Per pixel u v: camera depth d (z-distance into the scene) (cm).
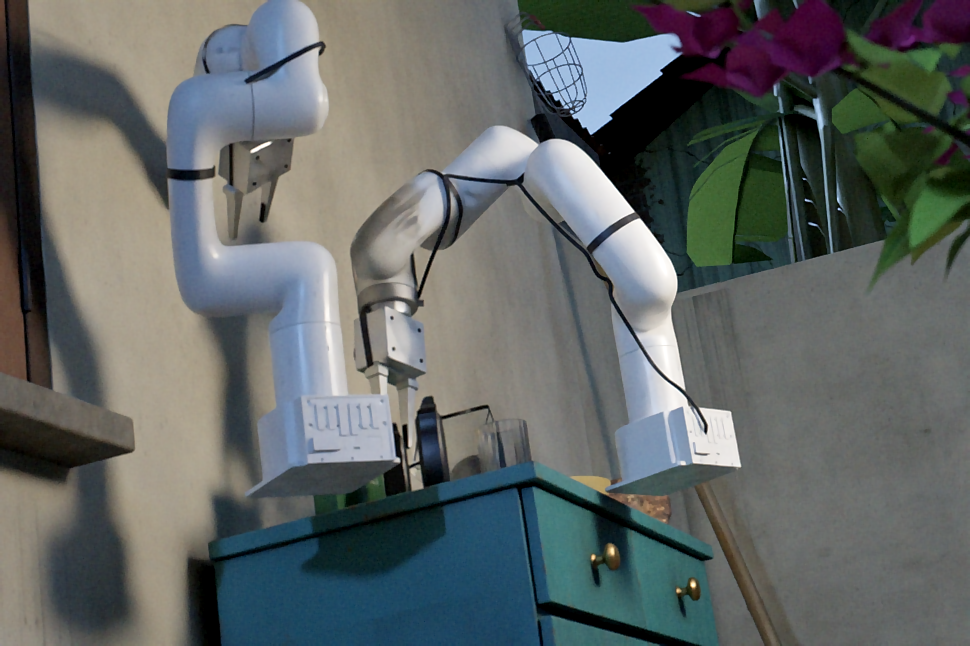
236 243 283.1
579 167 272.1
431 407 250.7
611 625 272.1
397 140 360.6
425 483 247.1
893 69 103.7
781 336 511.6
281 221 300.5
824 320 511.2
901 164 81.0
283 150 267.6
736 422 506.2
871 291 511.7
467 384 363.6
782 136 713.3
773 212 832.1
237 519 261.7
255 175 265.0
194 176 231.0
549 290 431.2
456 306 368.8
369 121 348.9
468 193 277.5
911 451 496.8
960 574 485.2
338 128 333.5
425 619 240.3
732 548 406.1
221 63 246.5
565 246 452.9
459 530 243.1
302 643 241.7
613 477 442.5
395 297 268.8
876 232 614.7
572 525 255.5
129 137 259.7
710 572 495.0
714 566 495.3
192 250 231.5
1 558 207.7
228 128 232.9
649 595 282.4
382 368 263.5
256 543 245.5
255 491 229.3
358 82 348.5
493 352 383.0
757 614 400.8
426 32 393.4
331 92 334.6
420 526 244.1
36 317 226.8
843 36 71.4
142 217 257.5
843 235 596.5
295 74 235.9
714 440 269.6
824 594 488.8
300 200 309.8
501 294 397.3
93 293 240.3
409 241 268.5
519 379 394.5
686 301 518.7
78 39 253.0
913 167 81.6
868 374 504.8
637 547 282.8
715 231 829.5
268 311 237.2
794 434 502.9
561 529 250.6
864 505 494.3
